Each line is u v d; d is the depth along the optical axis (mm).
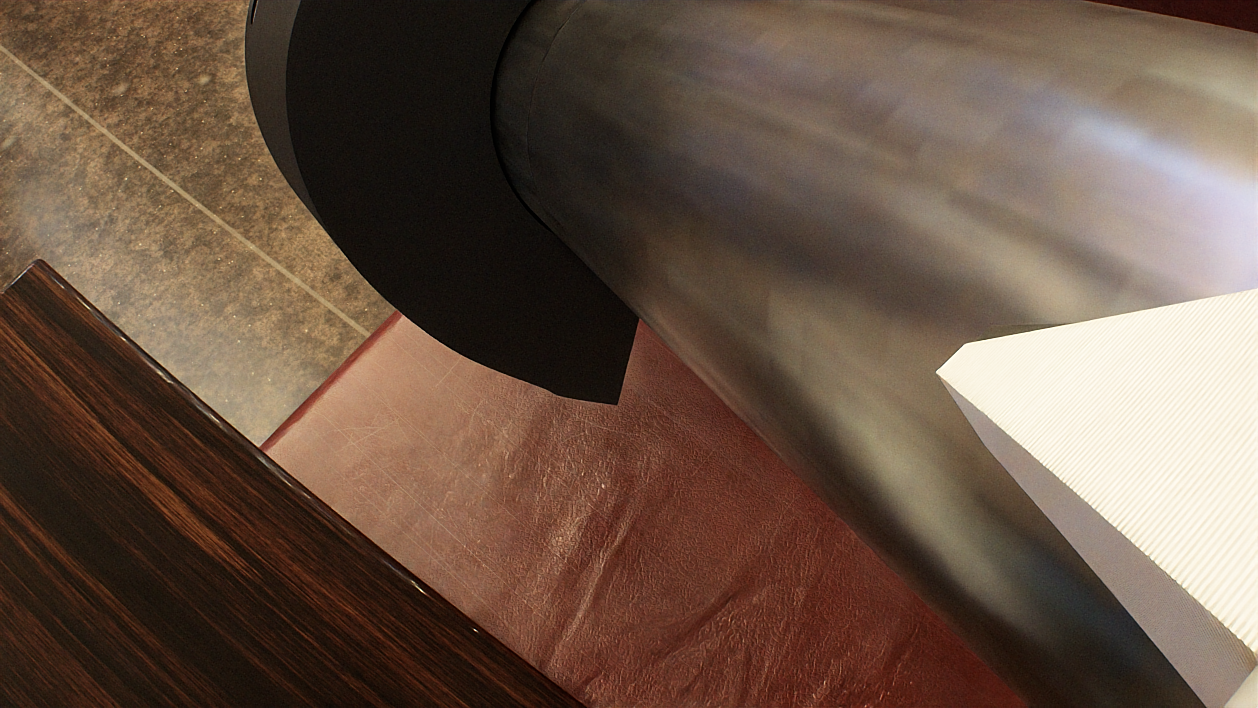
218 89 1582
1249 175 64
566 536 840
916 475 86
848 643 819
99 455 516
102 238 1457
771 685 802
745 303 113
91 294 1418
